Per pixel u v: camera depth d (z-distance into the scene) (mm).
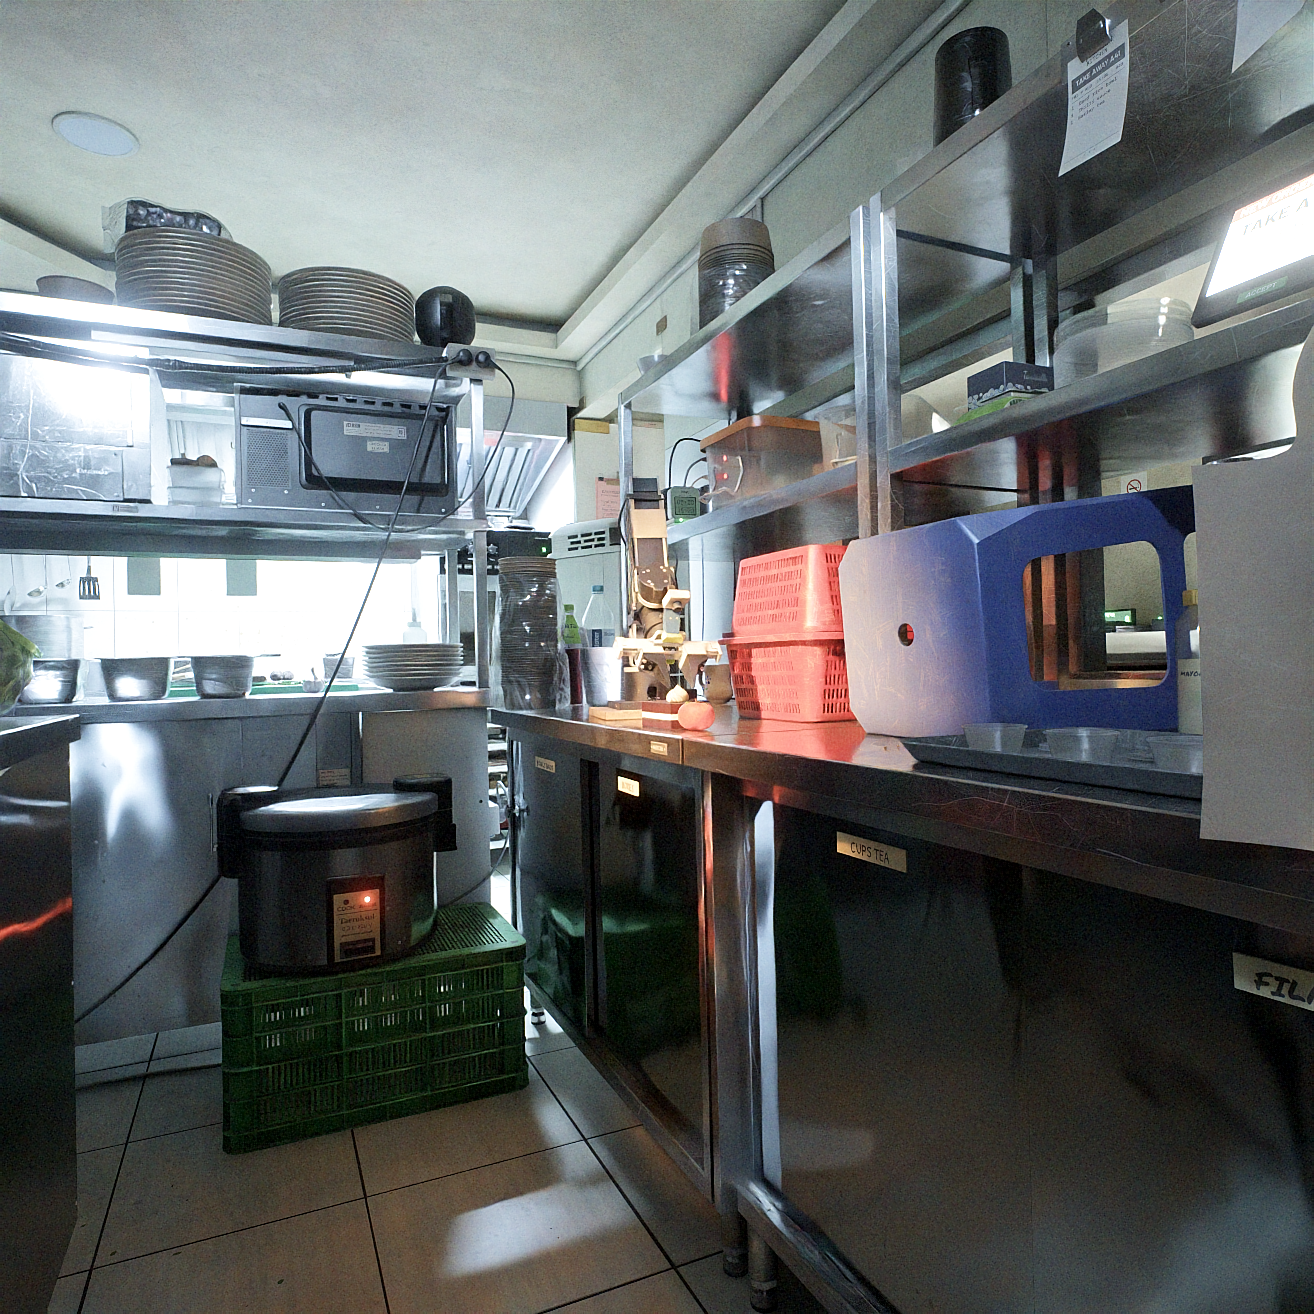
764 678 1565
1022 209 1364
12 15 1982
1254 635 527
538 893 2030
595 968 1751
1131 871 670
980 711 1028
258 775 2048
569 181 2717
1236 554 534
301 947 1705
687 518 2122
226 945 1944
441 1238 1401
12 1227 967
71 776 1895
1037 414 1103
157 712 1961
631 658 1762
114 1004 1919
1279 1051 578
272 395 2150
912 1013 935
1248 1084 596
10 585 3757
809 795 1062
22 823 1041
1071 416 1059
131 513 1974
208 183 2679
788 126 2218
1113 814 619
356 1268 1336
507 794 2335
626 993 1602
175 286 2034
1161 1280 657
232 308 2098
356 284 2204
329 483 2181
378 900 1733
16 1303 978
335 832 1712
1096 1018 704
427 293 2308
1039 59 1613
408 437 2242
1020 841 768
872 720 1212
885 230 1371
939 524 1062
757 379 2155
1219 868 551
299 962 1705
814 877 1096
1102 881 693
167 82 2219
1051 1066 746
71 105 2299
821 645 1454
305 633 4242
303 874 1704
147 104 2302
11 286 3011
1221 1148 614
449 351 2244
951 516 5554
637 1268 1320
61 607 3831
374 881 1730
